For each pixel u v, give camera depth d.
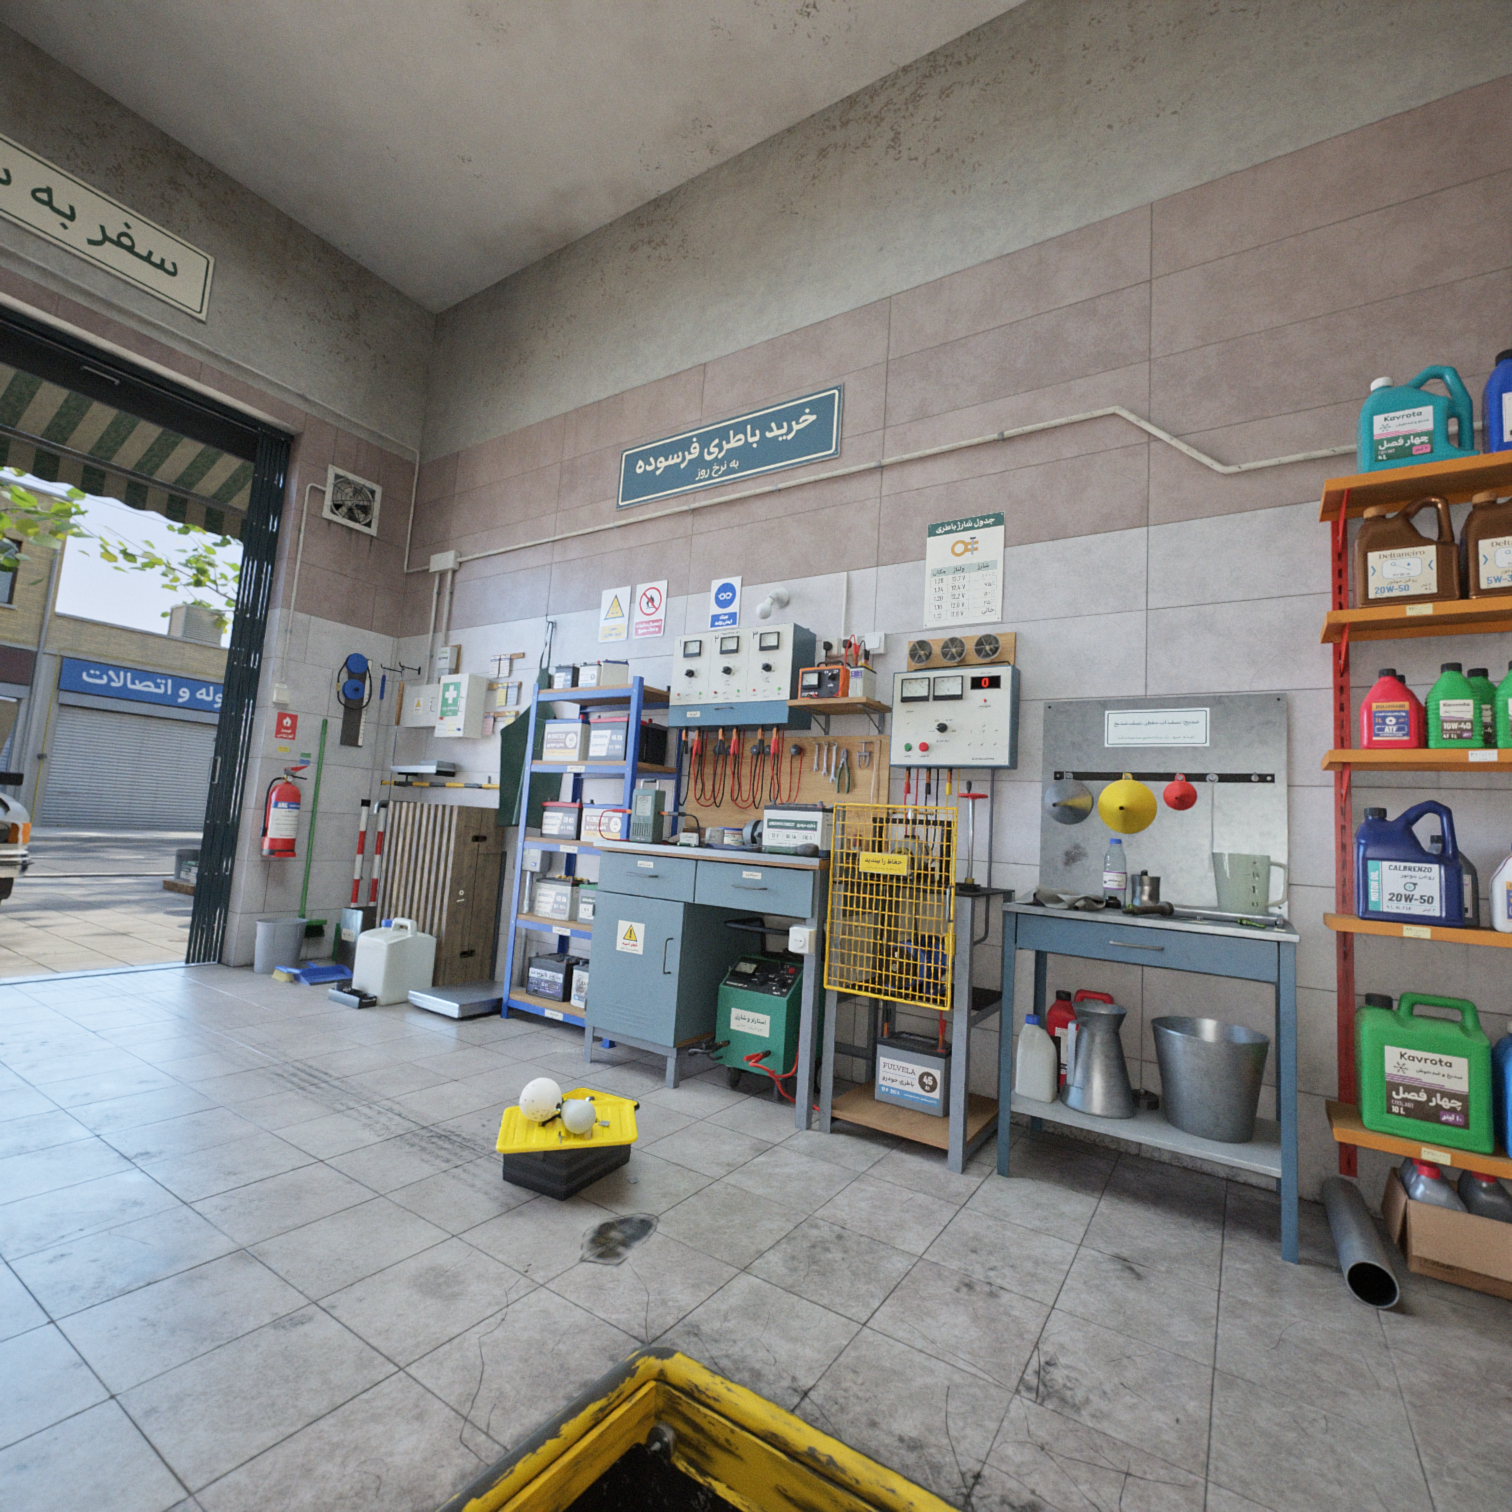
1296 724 2.232
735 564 3.455
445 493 4.804
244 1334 1.302
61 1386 1.163
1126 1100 2.086
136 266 3.743
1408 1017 1.878
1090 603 2.590
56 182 3.492
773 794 2.993
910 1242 1.739
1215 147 2.549
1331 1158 2.070
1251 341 2.419
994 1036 2.589
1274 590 2.303
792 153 3.568
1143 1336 1.452
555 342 4.378
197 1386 1.180
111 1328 1.296
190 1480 1.018
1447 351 2.145
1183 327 2.535
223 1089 2.385
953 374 2.975
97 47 3.430
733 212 3.730
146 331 3.783
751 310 3.589
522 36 3.262
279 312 4.303
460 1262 1.549
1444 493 2.077
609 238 4.226
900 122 3.256
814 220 3.447
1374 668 2.148
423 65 3.417
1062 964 2.499
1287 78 2.454
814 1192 1.951
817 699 2.842
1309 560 2.264
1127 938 2.022
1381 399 2.013
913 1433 1.178
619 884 2.874
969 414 2.917
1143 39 2.726
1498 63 2.161
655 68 3.363
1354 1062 1.994
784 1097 2.601
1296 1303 1.594
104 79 3.583
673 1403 1.220
